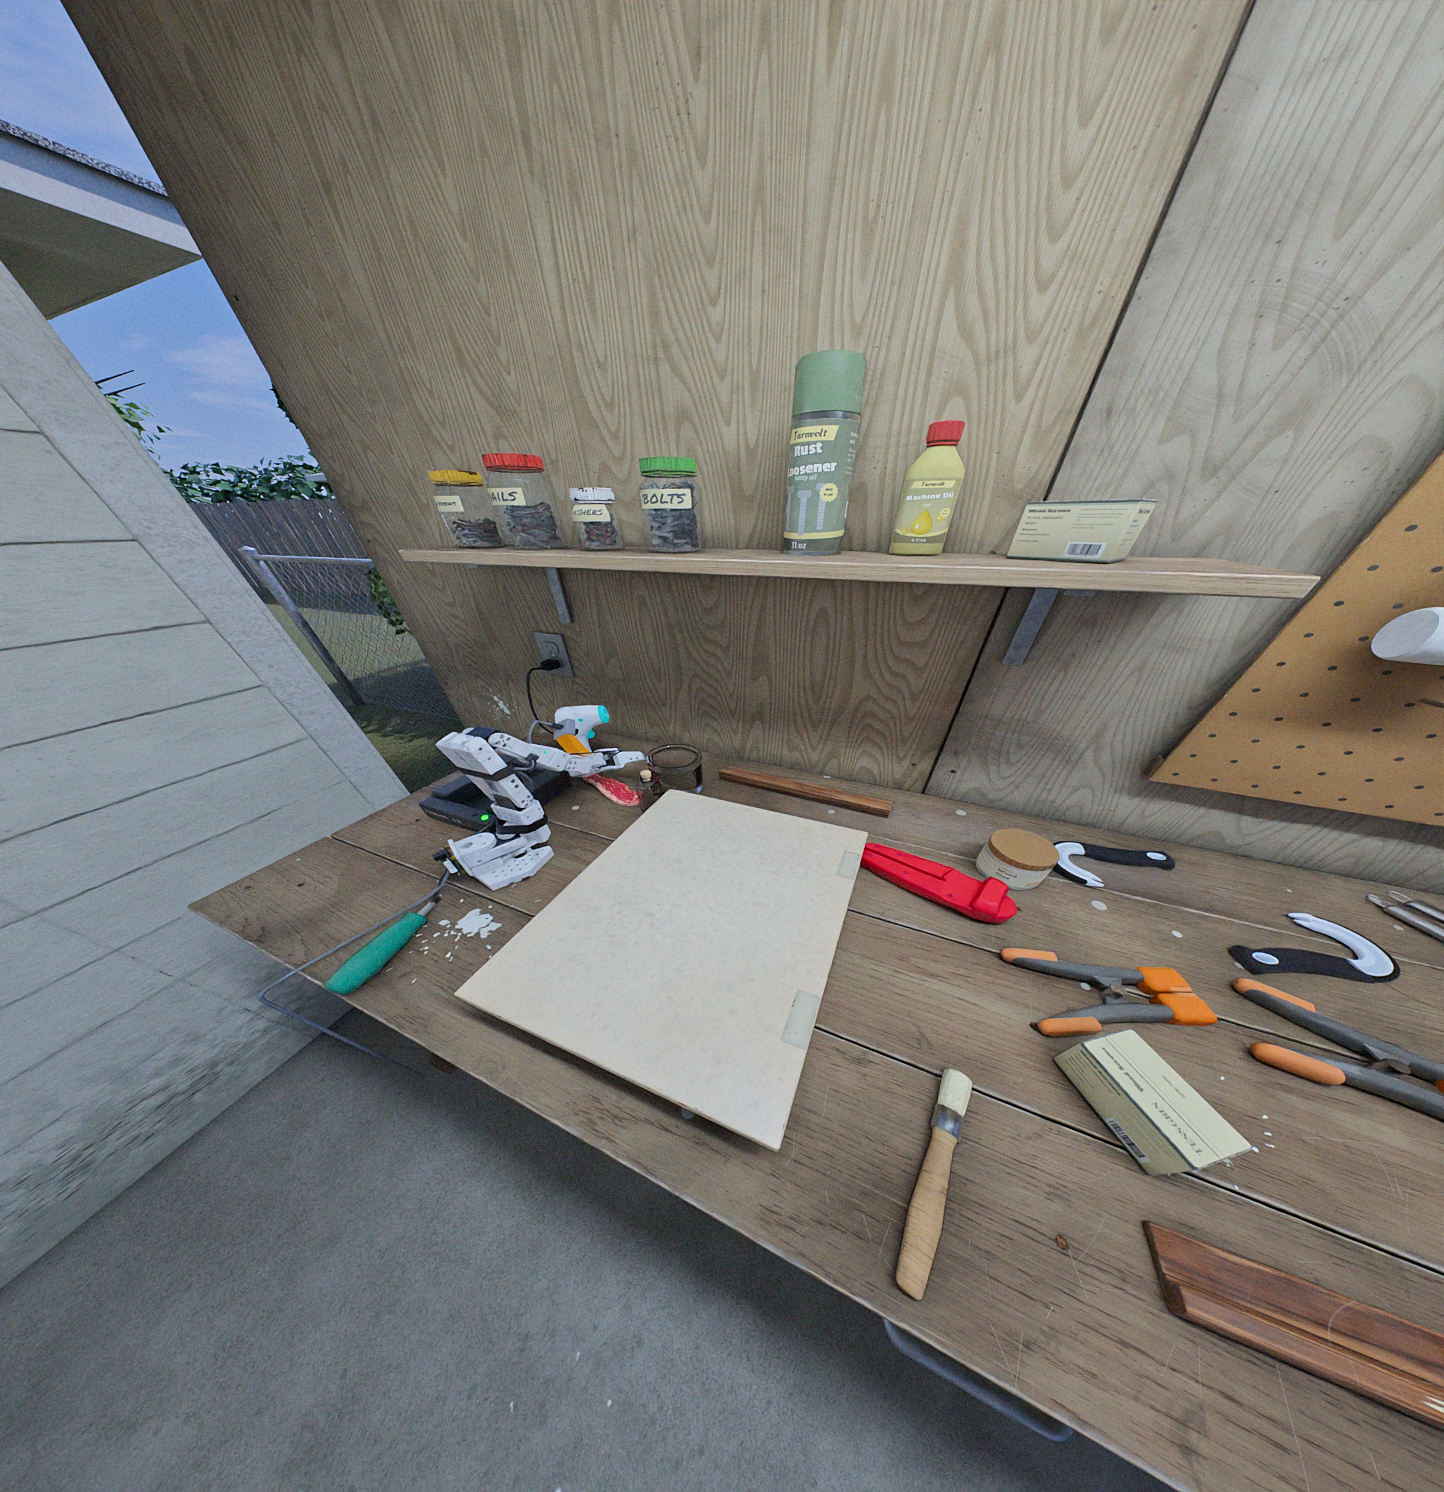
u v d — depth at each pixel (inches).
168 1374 25.80
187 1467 23.26
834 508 17.73
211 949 33.54
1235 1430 8.89
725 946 16.68
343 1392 25.23
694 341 18.57
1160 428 15.28
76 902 27.13
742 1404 24.82
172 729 28.62
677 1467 23.19
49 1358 26.32
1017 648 21.22
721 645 27.97
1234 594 12.59
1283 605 17.00
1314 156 11.34
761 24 13.12
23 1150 28.06
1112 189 12.71
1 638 22.36
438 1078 39.38
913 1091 14.17
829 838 22.24
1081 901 21.11
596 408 21.71
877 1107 13.79
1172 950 18.71
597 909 18.29
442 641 38.76
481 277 19.96
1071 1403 9.18
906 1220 11.33
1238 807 22.49
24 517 22.01
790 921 17.69
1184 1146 11.36
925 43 12.34
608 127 15.58
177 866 30.68
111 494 23.91
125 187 60.49
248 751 32.17
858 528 20.79
